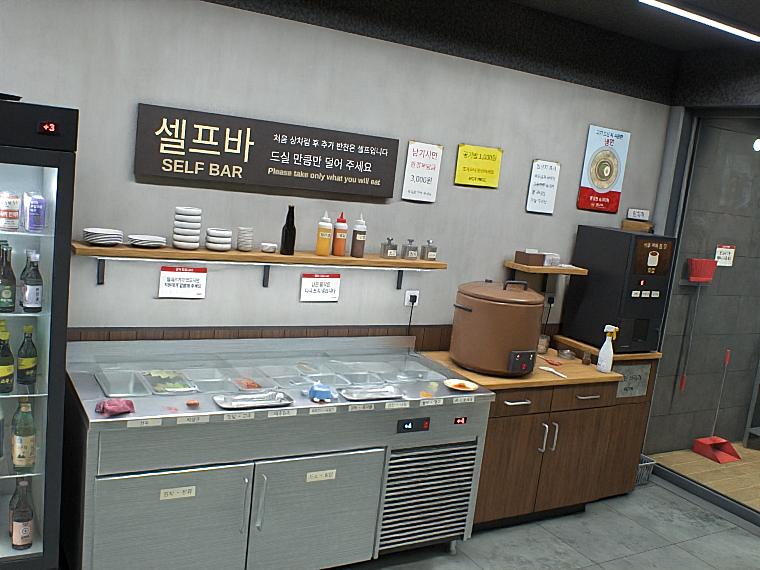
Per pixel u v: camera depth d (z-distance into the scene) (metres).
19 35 2.819
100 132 3.039
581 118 4.358
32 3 2.820
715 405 5.616
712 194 5.110
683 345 5.268
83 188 3.048
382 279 3.874
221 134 3.268
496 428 3.675
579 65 4.272
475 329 3.687
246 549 2.900
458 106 3.904
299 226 3.576
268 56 3.336
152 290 3.276
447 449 3.355
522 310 3.640
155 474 2.648
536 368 3.987
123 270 3.195
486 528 3.874
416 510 3.333
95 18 2.944
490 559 3.572
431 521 3.407
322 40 3.451
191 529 2.761
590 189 4.489
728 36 4.099
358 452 3.081
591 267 4.354
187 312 3.377
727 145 5.093
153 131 3.118
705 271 5.141
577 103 4.320
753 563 3.812
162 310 3.316
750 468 5.259
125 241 3.176
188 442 2.714
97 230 3.050
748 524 4.284
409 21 3.661
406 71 3.707
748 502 4.627
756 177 5.330
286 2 3.328
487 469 3.699
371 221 3.773
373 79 3.623
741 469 5.218
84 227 3.080
